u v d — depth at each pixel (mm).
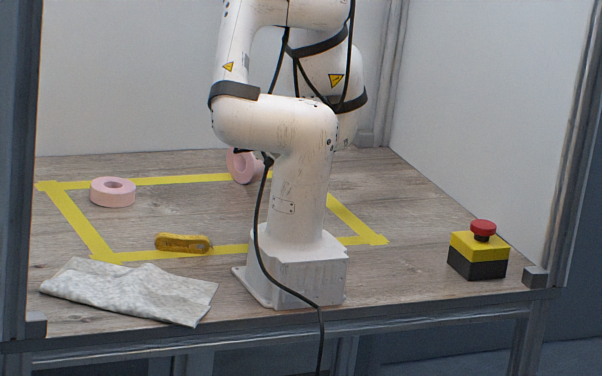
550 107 2691
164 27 2868
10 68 2118
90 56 2828
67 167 2841
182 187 2837
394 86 3099
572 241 2674
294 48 2620
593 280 4213
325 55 2618
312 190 2464
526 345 2737
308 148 2433
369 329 2572
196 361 3531
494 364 4096
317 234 2508
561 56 2653
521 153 2774
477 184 2897
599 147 4035
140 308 2394
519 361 2751
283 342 2507
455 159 2951
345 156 3076
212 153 2993
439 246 2777
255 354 3616
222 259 2610
